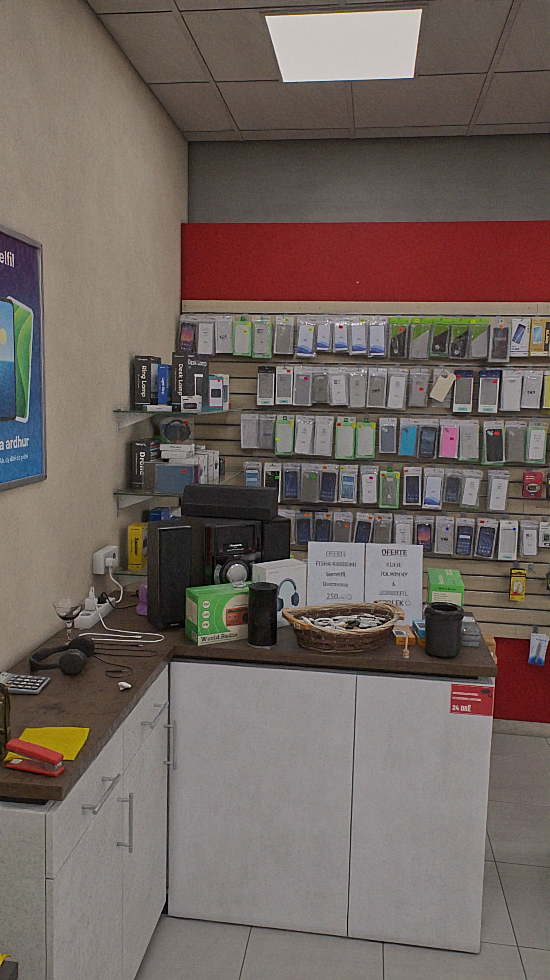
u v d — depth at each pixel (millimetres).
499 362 3764
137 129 3209
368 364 3921
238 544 2670
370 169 3938
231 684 2459
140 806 2216
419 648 2477
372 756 2426
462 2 2571
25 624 2332
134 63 3106
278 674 2434
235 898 2553
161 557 2556
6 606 2204
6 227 2091
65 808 1648
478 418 3869
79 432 2696
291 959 2428
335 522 3959
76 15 2547
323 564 2734
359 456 3886
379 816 2449
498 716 4072
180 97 3448
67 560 2636
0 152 2073
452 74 3158
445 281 3825
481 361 3832
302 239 3892
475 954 2474
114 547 3001
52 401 2460
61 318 2506
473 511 3931
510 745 3942
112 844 1977
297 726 2447
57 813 1606
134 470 3207
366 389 3925
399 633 2540
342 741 2433
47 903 1612
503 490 3807
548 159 3820
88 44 2656
